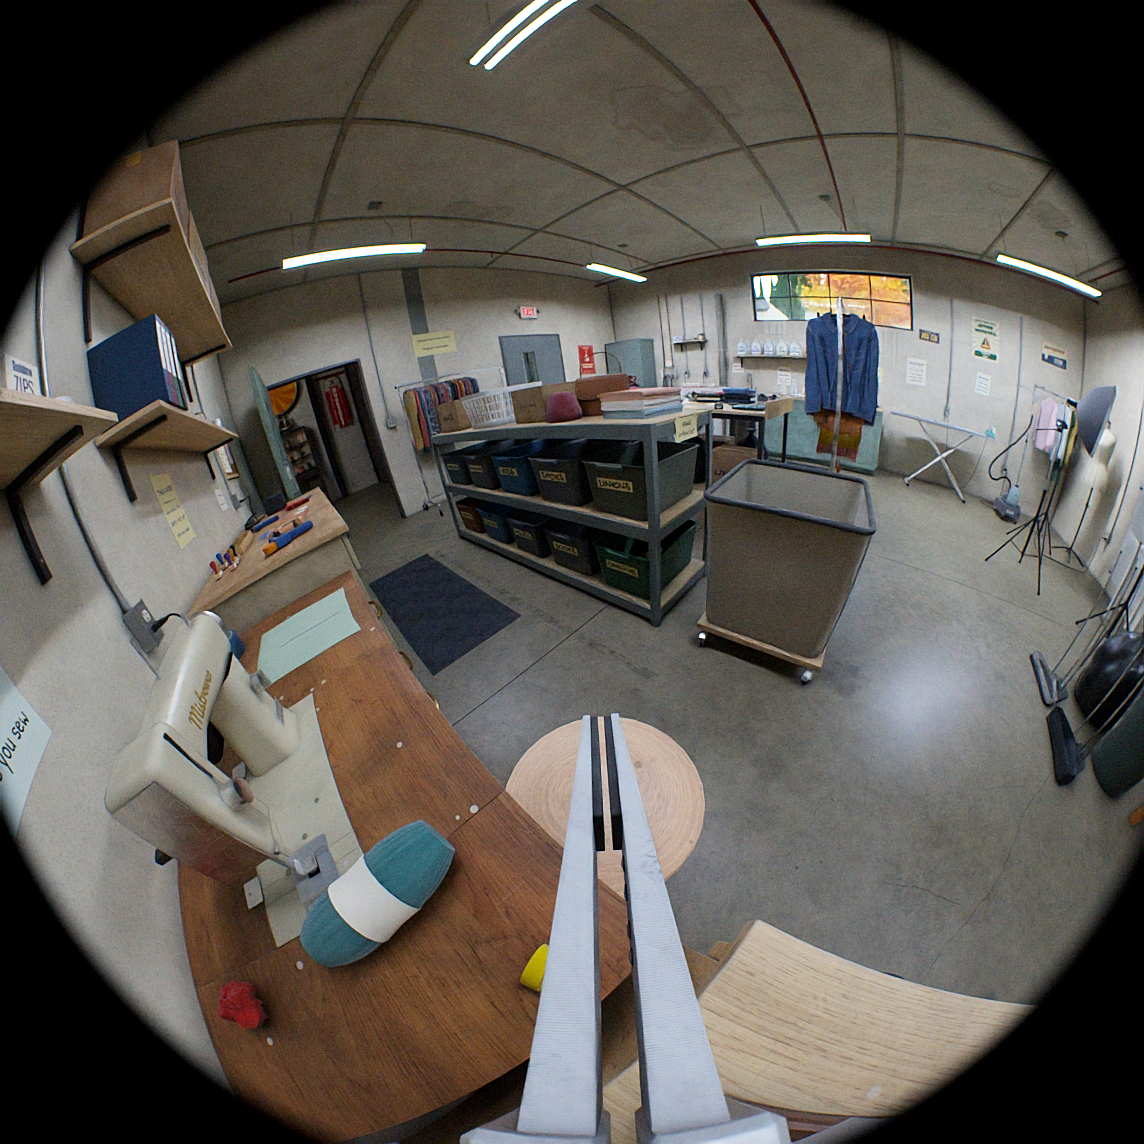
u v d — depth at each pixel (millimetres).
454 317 3385
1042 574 1138
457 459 2379
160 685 174
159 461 575
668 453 1705
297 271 1689
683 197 1898
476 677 1502
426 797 332
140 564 397
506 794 336
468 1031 105
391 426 3355
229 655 345
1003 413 1754
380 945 169
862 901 452
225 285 1180
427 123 661
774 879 615
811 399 1641
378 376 3038
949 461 2657
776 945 104
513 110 718
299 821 280
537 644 1653
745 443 2885
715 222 2365
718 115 708
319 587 875
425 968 157
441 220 1889
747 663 1344
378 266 2361
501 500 2124
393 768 367
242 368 1890
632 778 60
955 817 495
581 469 1598
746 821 795
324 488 6016
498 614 1896
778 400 2202
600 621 1742
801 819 744
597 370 5451
